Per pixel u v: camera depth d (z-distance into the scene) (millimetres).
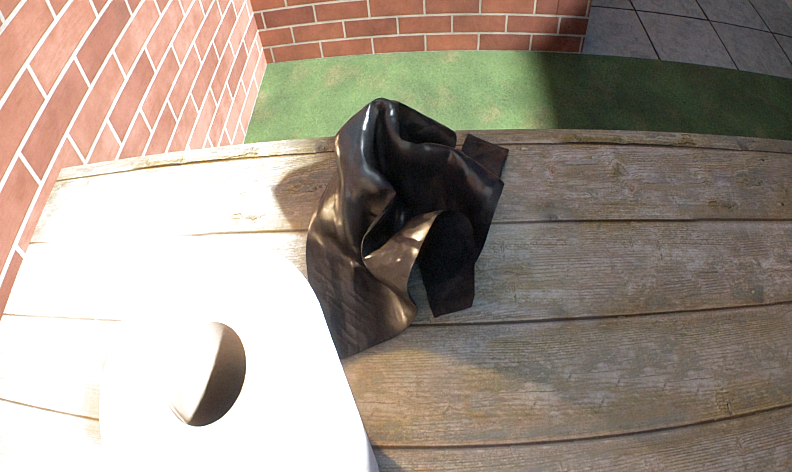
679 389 389
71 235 571
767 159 514
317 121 1688
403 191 480
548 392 408
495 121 1599
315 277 491
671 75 1664
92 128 838
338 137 450
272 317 211
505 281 470
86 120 817
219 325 214
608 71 1694
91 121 833
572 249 480
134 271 527
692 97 1593
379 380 433
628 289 449
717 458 350
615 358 415
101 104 863
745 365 387
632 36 1808
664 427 374
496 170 535
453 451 393
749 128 1489
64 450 417
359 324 459
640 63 1710
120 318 495
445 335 449
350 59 1858
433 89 1712
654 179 515
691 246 464
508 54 1785
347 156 441
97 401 444
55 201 612
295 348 202
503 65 1751
